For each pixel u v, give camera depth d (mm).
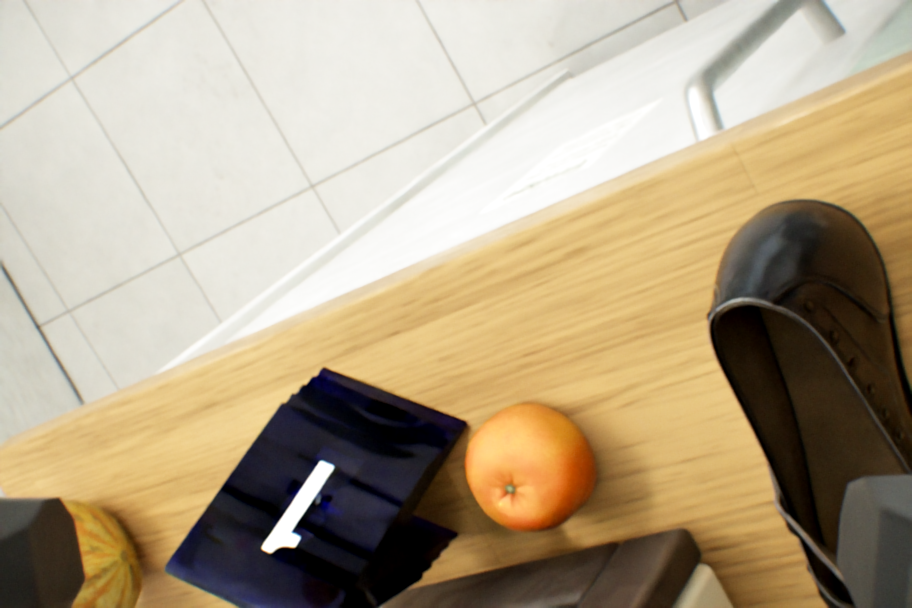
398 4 1700
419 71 1730
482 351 694
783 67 883
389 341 721
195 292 2108
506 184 1063
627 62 1410
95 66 1996
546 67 1640
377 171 1833
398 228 1165
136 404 846
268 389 782
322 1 1753
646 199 609
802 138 561
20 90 2095
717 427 645
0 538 60
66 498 927
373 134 1809
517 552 745
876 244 566
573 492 658
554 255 646
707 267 609
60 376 2338
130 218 2104
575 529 717
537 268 654
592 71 1517
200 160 1979
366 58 1760
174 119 1968
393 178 1825
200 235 2048
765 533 659
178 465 853
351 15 1741
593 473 672
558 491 653
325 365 752
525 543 739
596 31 1587
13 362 2273
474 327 689
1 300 2282
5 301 2287
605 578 652
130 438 864
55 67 2037
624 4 1556
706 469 659
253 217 1979
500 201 996
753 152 574
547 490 653
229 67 1876
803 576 660
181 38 1894
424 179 1368
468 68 1693
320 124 1844
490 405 707
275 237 1976
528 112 1477
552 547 731
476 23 1659
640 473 680
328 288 1059
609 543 686
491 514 677
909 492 61
